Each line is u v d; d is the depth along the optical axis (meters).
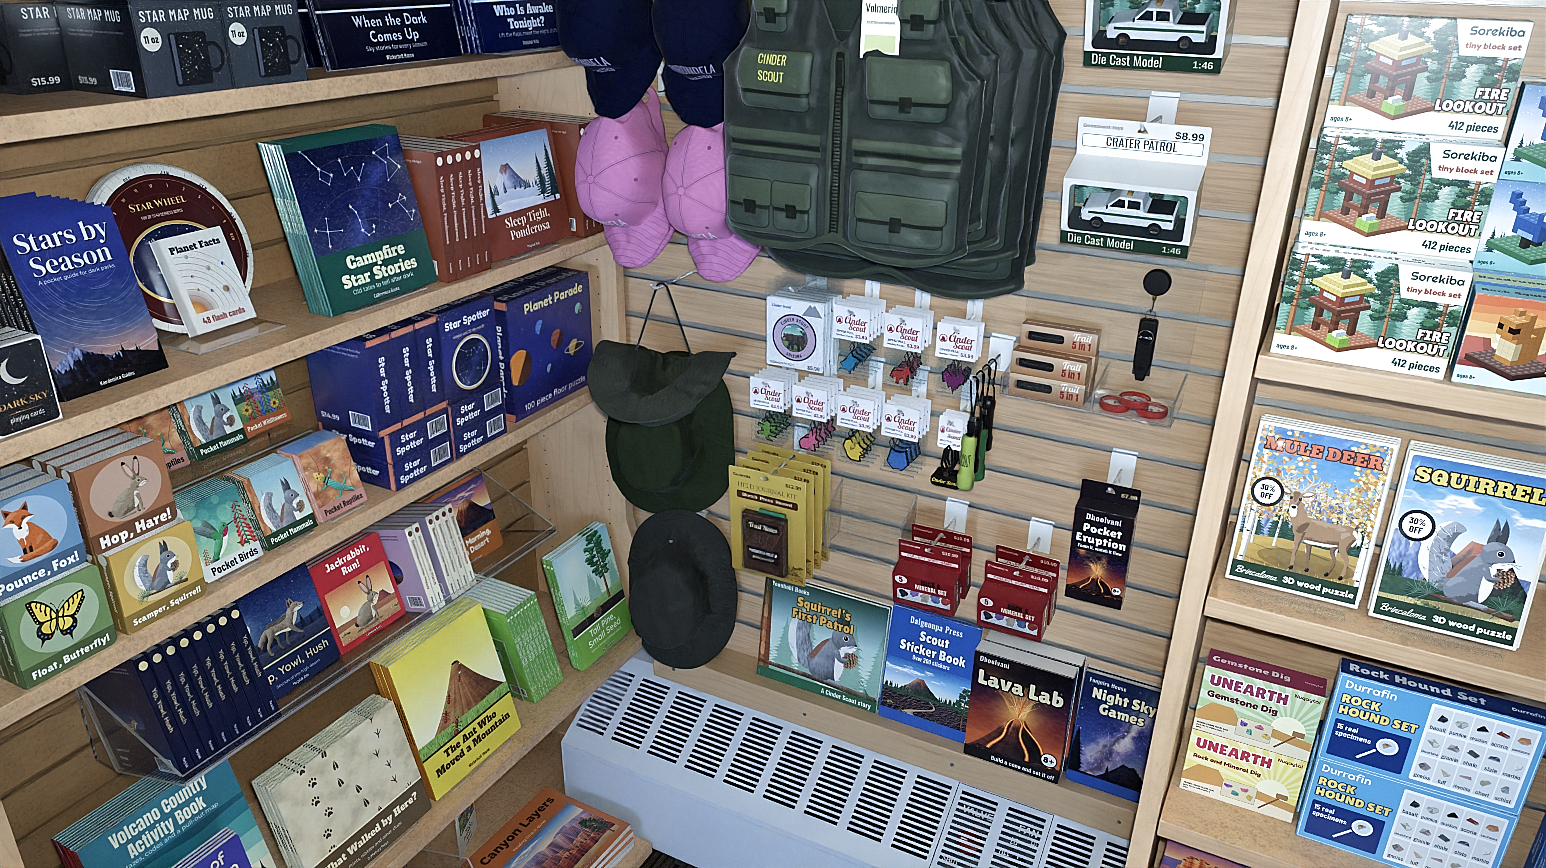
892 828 2.009
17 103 1.122
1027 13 1.395
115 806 1.448
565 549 2.098
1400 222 1.072
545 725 1.986
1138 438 1.701
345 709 1.947
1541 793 1.349
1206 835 1.351
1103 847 1.908
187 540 1.326
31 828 1.469
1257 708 1.337
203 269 1.394
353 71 1.432
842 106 1.351
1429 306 1.043
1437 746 1.231
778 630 2.141
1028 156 1.429
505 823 2.276
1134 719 1.845
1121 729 1.859
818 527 1.981
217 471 1.492
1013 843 2.002
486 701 1.903
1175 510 1.720
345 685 1.935
